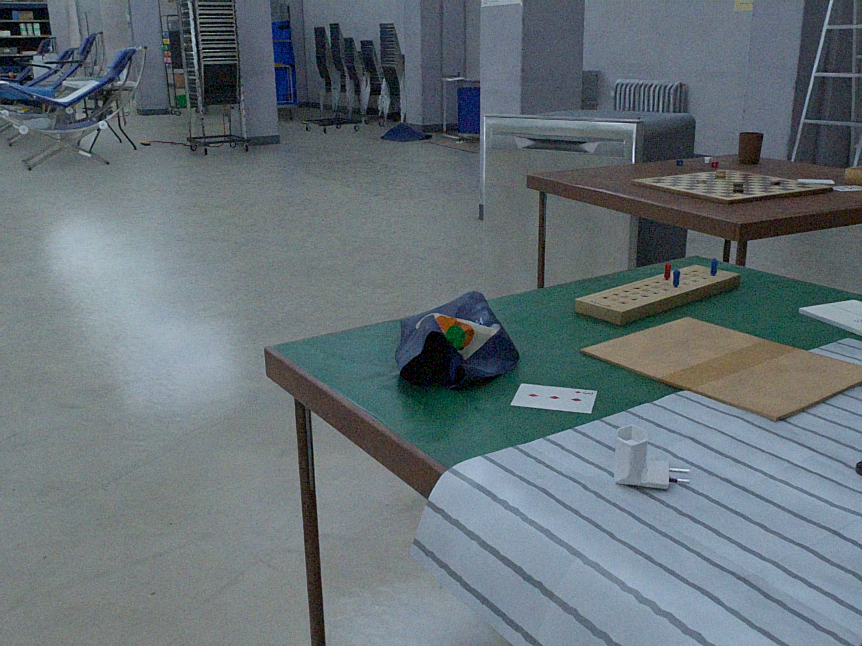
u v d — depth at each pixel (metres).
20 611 1.764
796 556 0.658
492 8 5.064
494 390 0.986
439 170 7.693
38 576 1.880
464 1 10.596
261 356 3.182
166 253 4.792
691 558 0.655
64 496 2.213
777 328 1.178
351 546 1.971
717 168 2.615
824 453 0.818
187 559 1.932
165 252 4.815
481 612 0.706
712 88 7.444
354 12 13.369
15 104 11.776
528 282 3.213
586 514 0.715
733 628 0.573
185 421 2.643
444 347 1.018
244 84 9.620
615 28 8.370
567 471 0.793
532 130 3.040
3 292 4.081
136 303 3.868
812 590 0.618
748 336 1.136
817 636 0.569
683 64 7.687
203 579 1.859
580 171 2.604
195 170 7.965
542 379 1.016
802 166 2.624
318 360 1.089
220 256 4.702
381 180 7.193
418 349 0.981
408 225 5.409
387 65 11.257
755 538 0.684
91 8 18.507
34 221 5.746
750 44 6.312
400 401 0.961
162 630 1.699
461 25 10.661
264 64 9.671
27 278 4.322
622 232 2.923
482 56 5.238
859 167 2.330
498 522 0.725
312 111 14.661
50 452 2.456
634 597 0.613
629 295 1.271
